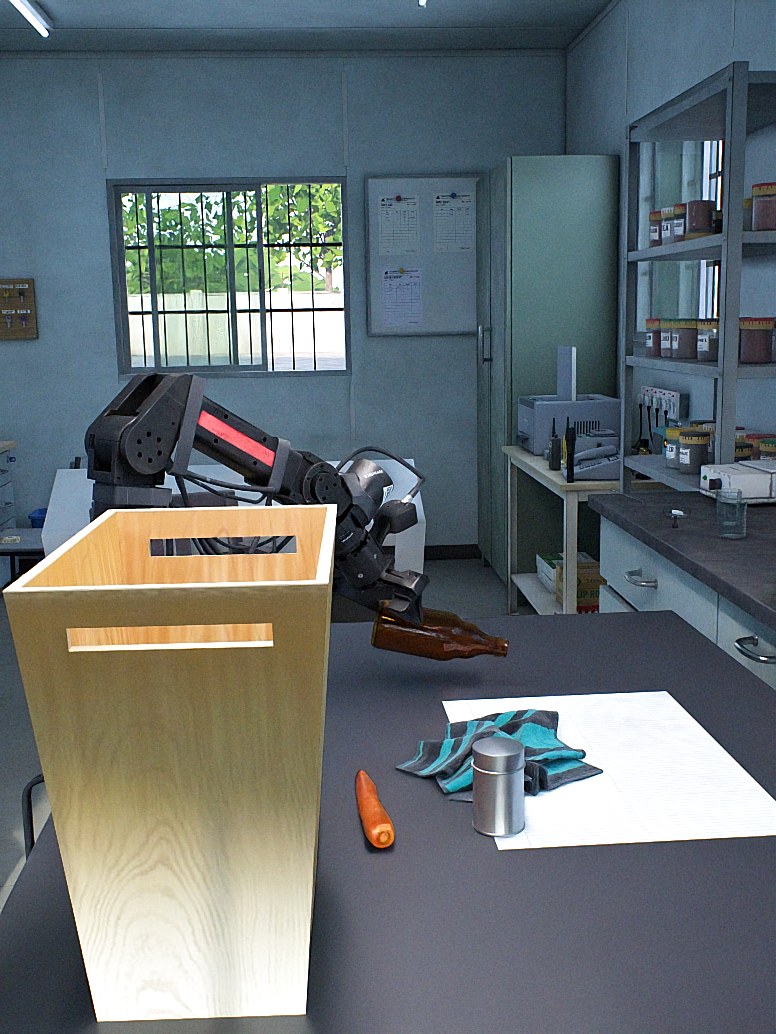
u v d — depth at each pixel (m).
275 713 0.744
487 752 1.087
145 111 5.650
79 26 5.113
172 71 5.626
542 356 4.942
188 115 5.667
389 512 1.478
